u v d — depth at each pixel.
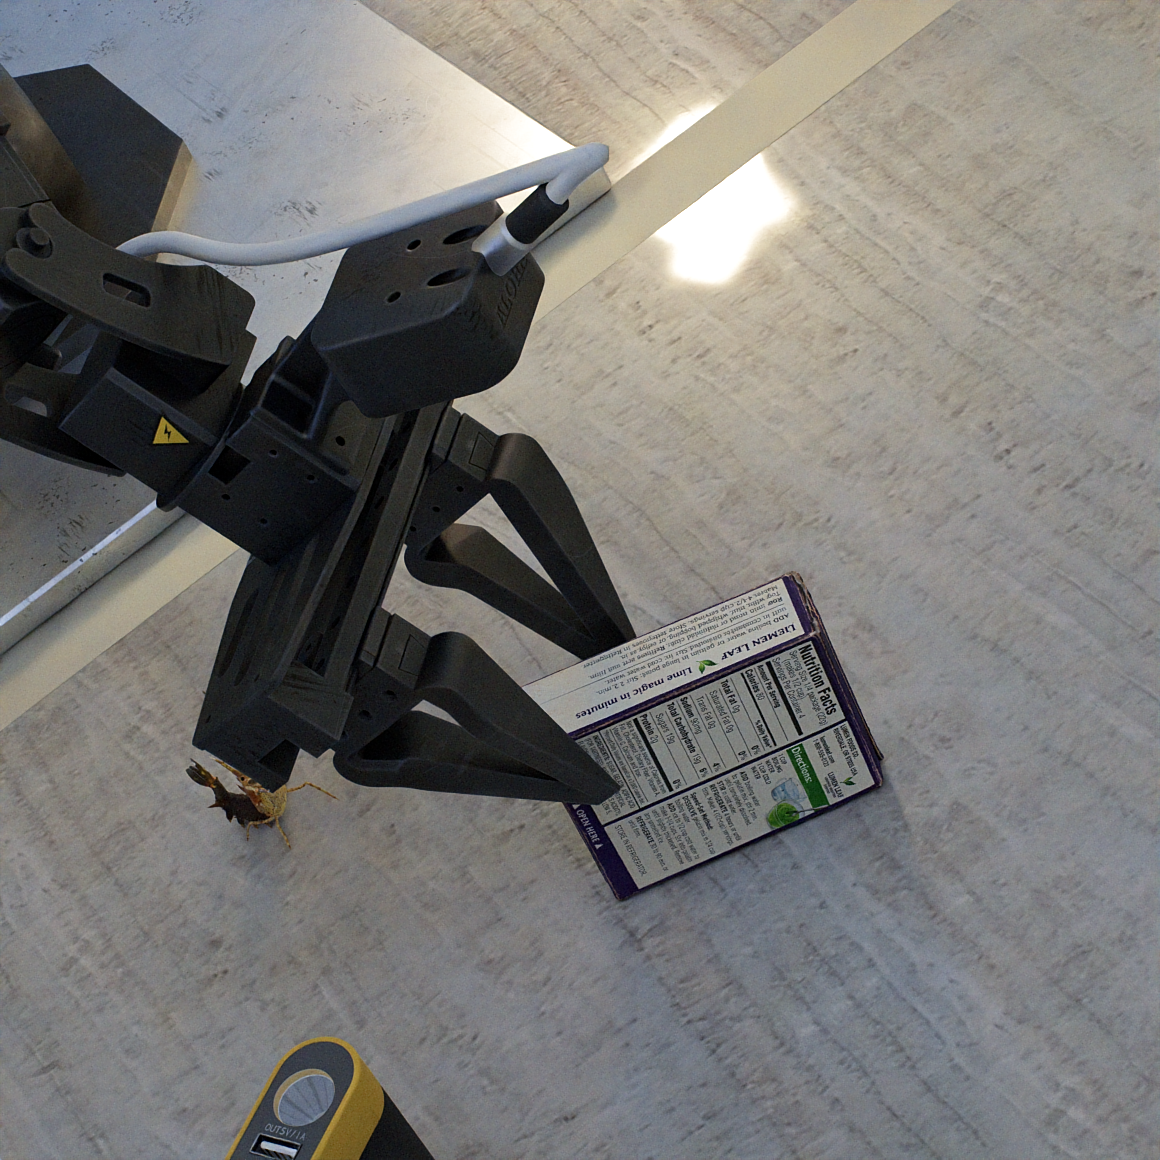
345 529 0.777
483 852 0.916
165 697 1.007
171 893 0.948
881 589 0.931
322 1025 0.893
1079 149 1.030
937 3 1.108
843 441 0.978
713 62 1.130
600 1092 0.844
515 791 0.829
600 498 0.998
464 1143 0.848
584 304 1.065
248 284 1.114
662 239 1.073
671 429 1.008
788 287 1.035
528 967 0.881
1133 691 0.872
